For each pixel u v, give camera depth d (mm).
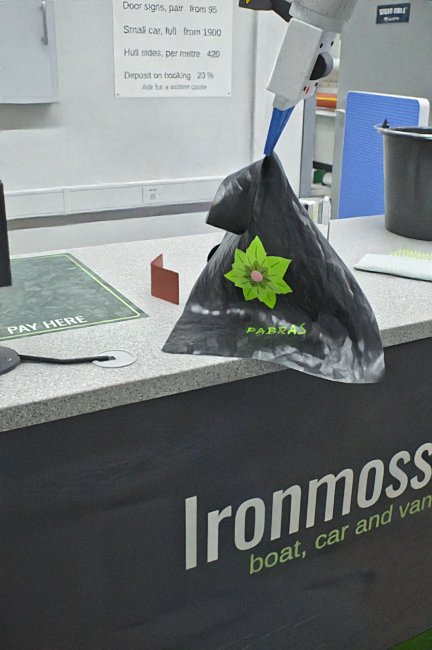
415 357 1095
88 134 2584
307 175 3101
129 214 2767
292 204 937
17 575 870
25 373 858
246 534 1042
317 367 925
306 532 1106
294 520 1082
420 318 1067
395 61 3800
